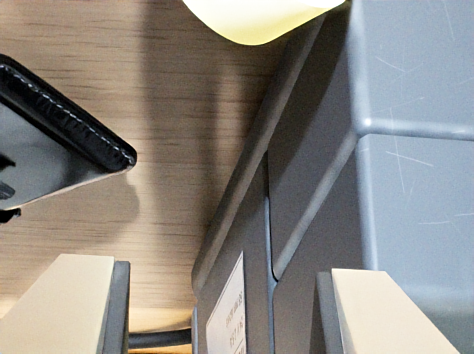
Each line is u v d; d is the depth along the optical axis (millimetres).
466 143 303
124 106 413
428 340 143
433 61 309
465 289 289
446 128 304
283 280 358
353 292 156
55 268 157
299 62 358
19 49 383
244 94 409
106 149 410
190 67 394
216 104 413
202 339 470
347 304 152
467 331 293
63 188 424
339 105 313
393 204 293
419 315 150
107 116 417
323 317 154
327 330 152
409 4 314
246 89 406
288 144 360
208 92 407
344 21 313
